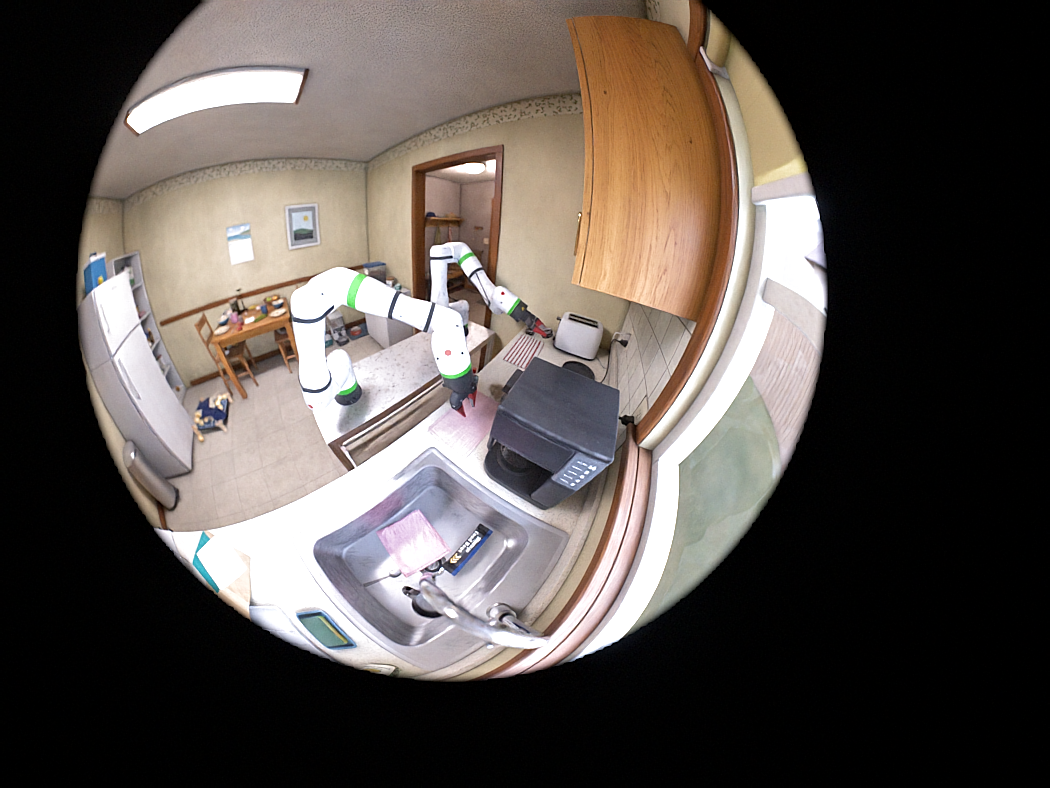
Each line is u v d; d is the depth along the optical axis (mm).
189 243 862
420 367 1090
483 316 3392
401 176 1891
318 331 482
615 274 321
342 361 751
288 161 1551
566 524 247
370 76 672
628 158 238
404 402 884
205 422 664
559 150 893
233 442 745
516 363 919
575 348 933
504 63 592
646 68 111
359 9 210
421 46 494
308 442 1081
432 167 1601
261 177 1372
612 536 101
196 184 749
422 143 1579
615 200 285
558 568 128
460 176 3461
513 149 1078
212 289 1196
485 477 425
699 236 174
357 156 2052
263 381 1508
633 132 209
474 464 466
